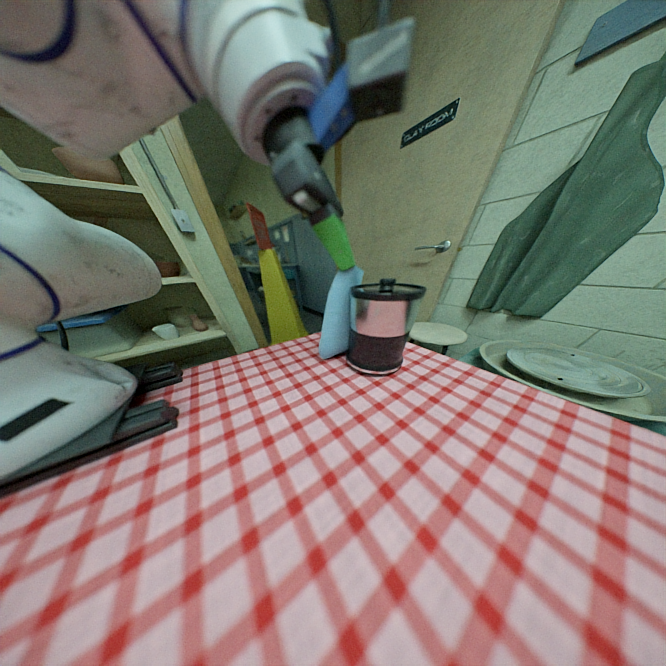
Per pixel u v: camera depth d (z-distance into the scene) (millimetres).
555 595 103
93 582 113
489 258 797
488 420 211
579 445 180
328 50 126
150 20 114
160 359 1127
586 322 674
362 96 130
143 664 89
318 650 91
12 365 147
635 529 125
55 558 123
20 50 101
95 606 105
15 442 140
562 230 612
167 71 134
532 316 759
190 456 185
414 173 801
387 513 138
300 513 140
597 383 500
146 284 287
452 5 539
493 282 784
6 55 104
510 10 474
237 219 3480
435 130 687
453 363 323
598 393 469
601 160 490
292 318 1309
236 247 4509
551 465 164
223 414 235
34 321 181
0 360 142
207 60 120
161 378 280
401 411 228
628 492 144
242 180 2527
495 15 493
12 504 153
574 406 225
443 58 596
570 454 173
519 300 779
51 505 151
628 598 101
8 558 124
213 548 125
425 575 111
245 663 89
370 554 120
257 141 157
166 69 133
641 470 158
